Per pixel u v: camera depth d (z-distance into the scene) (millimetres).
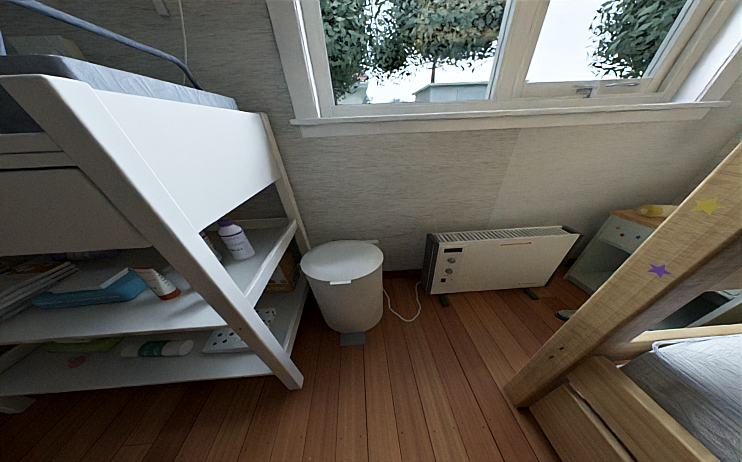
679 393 312
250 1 513
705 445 287
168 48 555
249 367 626
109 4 502
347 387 688
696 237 244
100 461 553
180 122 329
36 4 253
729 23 636
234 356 659
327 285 667
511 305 967
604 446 386
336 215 908
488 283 966
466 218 962
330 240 991
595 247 964
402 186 843
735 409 267
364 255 734
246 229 874
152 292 543
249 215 880
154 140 283
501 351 776
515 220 988
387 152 757
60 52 519
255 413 635
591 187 903
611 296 337
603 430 391
